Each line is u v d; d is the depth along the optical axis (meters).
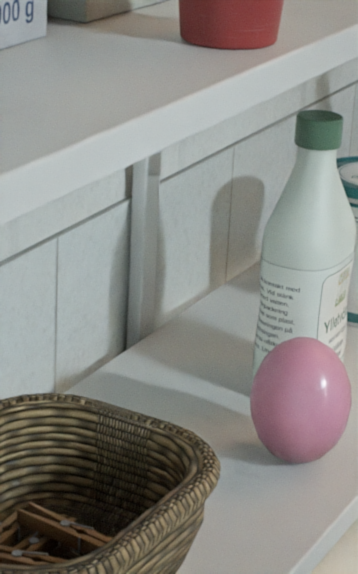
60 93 0.640
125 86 0.657
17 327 1.090
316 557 0.955
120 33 0.759
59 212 1.117
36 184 0.549
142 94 0.645
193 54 0.723
